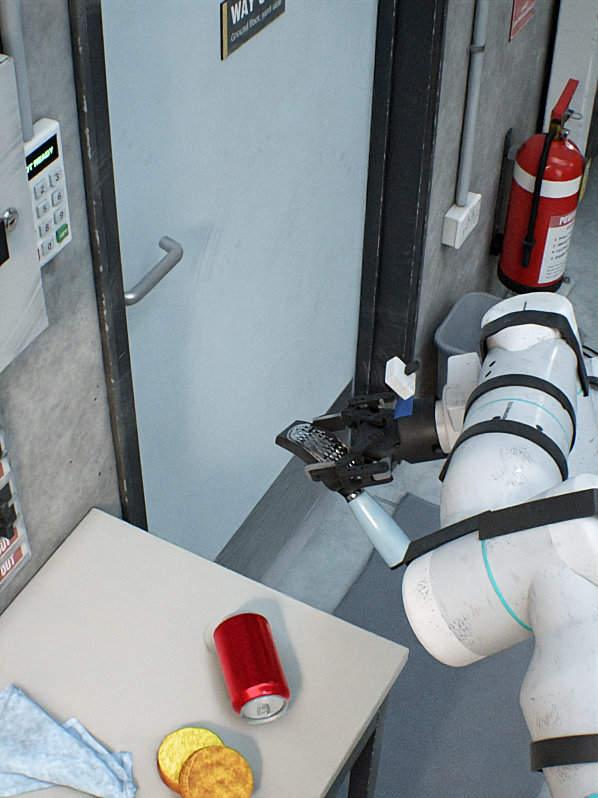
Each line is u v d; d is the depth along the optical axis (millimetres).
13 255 1113
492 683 2475
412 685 2471
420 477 2888
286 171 2025
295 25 1856
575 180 2755
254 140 1877
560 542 909
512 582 930
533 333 1235
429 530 2762
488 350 1292
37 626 1459
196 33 1602
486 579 942
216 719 1374
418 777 2317
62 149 1253
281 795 1305
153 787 1308
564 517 909
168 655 1435
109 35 1422
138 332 1764
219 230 1881
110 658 1430
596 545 896
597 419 1377
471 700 2445
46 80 1182
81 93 1231
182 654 1437
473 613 950
